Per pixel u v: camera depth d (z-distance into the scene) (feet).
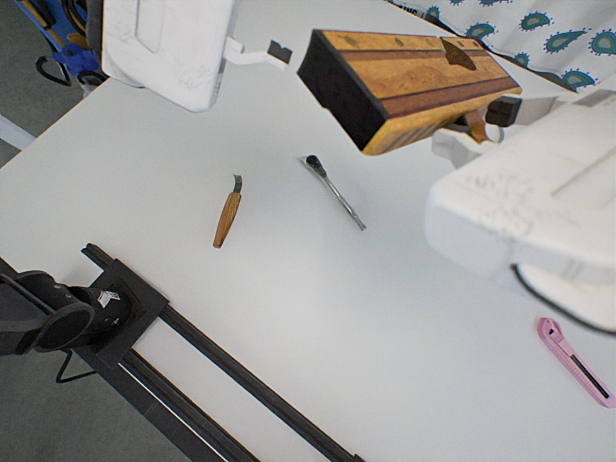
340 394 1.394
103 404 3.575
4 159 4.630
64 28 3.430
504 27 1.951
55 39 3.317
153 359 1.432
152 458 3.407
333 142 1.840
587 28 1.734
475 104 0.661
